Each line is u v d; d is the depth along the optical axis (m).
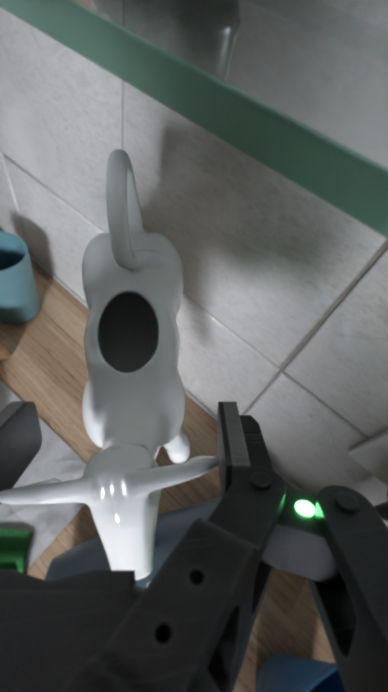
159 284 0.153
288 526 0.072
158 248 0.156
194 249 0.261
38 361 0.403
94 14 0.059
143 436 0.123
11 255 0.403
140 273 0.150
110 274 0.150
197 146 0.206
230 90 0.052
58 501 0.099
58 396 0.383
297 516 0.074
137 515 0.100
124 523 0.099
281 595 0.316
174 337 0.152
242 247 0.229
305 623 0.307
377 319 0.195
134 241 0.158
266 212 0.202
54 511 0.317
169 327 0.149
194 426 0.396
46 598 0.054
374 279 0.182
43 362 0.404
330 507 0.071
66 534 0.309
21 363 0.397
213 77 0.053
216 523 0.067
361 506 0.071
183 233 0.259
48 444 0.350
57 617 0.052
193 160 0.214
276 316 0.246
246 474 0.080
